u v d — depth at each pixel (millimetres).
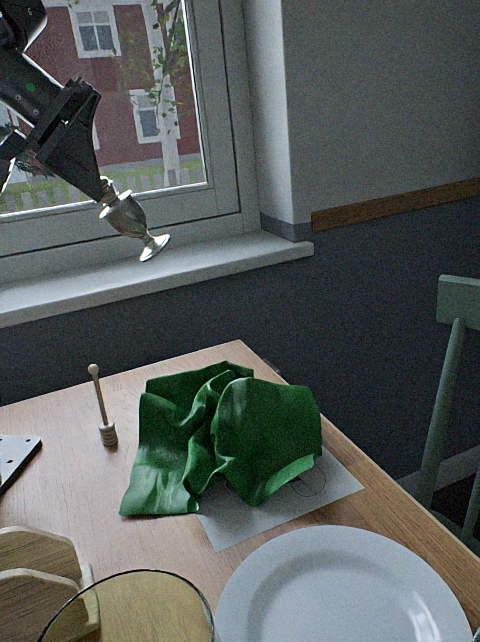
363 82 990
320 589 425
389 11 964
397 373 1303
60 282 952
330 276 1114
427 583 411
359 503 516
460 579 430
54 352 920
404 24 985
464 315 760
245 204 1139
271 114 1003
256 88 1033
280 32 901
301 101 952
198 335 1029
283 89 939
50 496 570
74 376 951
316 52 932
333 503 519
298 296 1097
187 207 1091
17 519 543
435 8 1001
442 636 374
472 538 809
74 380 954
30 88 551
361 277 1150
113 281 928
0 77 540
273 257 1005
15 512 553
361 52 968
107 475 592
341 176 1041
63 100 556
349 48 956
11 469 604
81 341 934
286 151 985
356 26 947
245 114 1071
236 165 1105
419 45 1013
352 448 594
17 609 385
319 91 960
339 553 448
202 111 1042
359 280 1151
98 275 970
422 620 390
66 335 919
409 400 1356
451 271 1259
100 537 509
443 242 1216
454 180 1165
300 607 412
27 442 650
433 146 1109
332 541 457
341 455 584
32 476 605
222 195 1114
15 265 987
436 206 1170
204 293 1003
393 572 425
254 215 1157
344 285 1138
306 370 1176
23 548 422
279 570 438
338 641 385
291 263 1062
